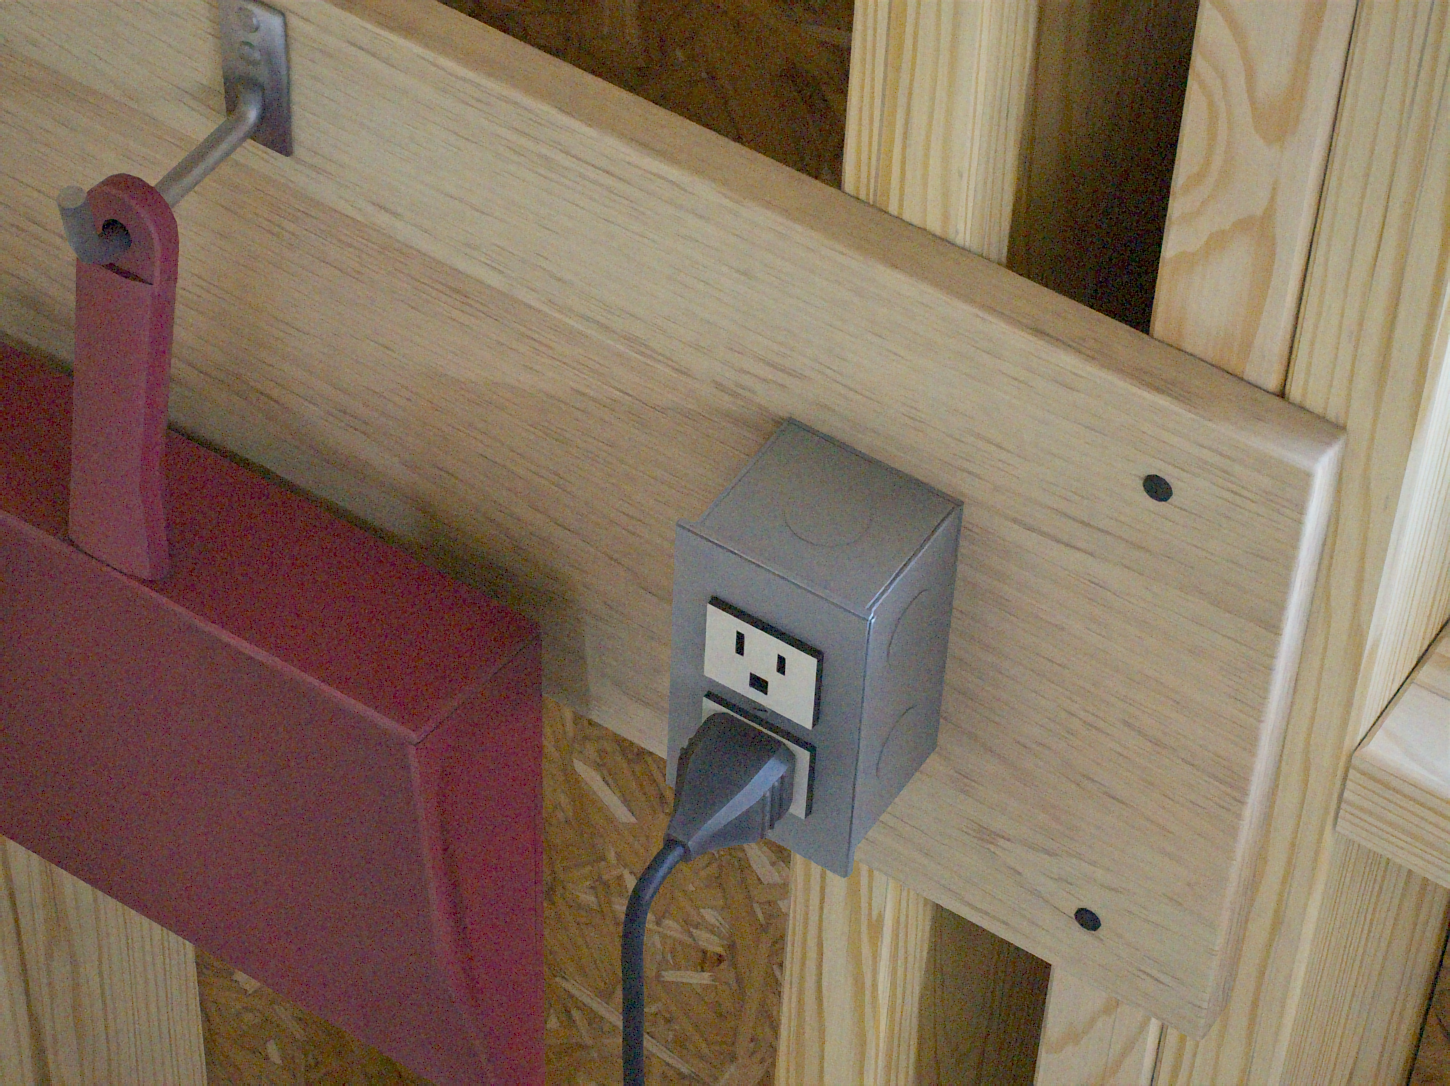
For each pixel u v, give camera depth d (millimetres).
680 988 1675
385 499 1272
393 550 1240
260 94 1171
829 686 1115
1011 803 1193
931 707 1175
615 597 1238
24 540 1328
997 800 1196
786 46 1291
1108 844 1180
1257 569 1072
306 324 1237
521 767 1245
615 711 1276
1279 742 1132
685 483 1183
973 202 1077
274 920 1358
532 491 1227
